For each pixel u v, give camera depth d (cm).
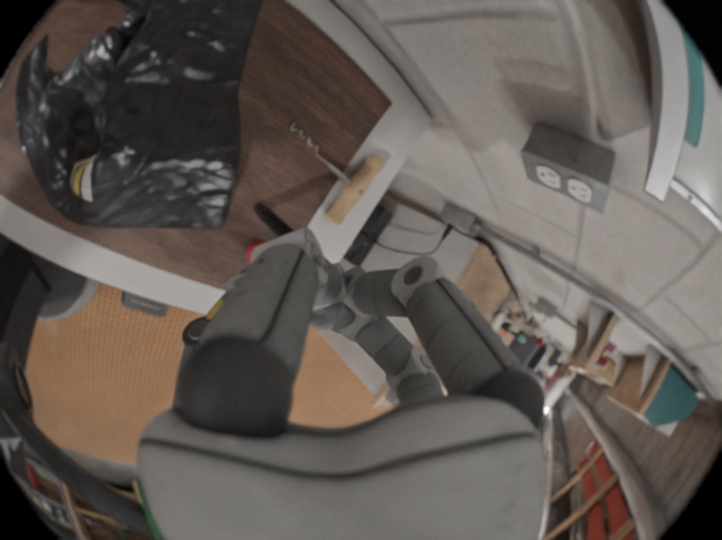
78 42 6.2
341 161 32.5
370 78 28.8
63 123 9.9
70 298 49.4
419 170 66.6
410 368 11.0
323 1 19.9
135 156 15.0
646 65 5.5
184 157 18.9
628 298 37.9
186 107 17.8
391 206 107.5
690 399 20.8
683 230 13.1
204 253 27.5
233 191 26.5
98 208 15.9
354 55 26.0
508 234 66.1
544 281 79.7
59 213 14.0
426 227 95.0
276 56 21.4
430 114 37.5
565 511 60.2
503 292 111.7
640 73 6.8
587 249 39.0
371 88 29.5
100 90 11.6
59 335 63.7
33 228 11.9
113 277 21.4
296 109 25.9
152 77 13.7
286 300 5.3
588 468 76.6
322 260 8.5
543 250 57.3
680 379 27.4
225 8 13.9
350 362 97.3
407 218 101.1
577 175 19.6
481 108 28.2
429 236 93.3
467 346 5.9
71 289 49.0
